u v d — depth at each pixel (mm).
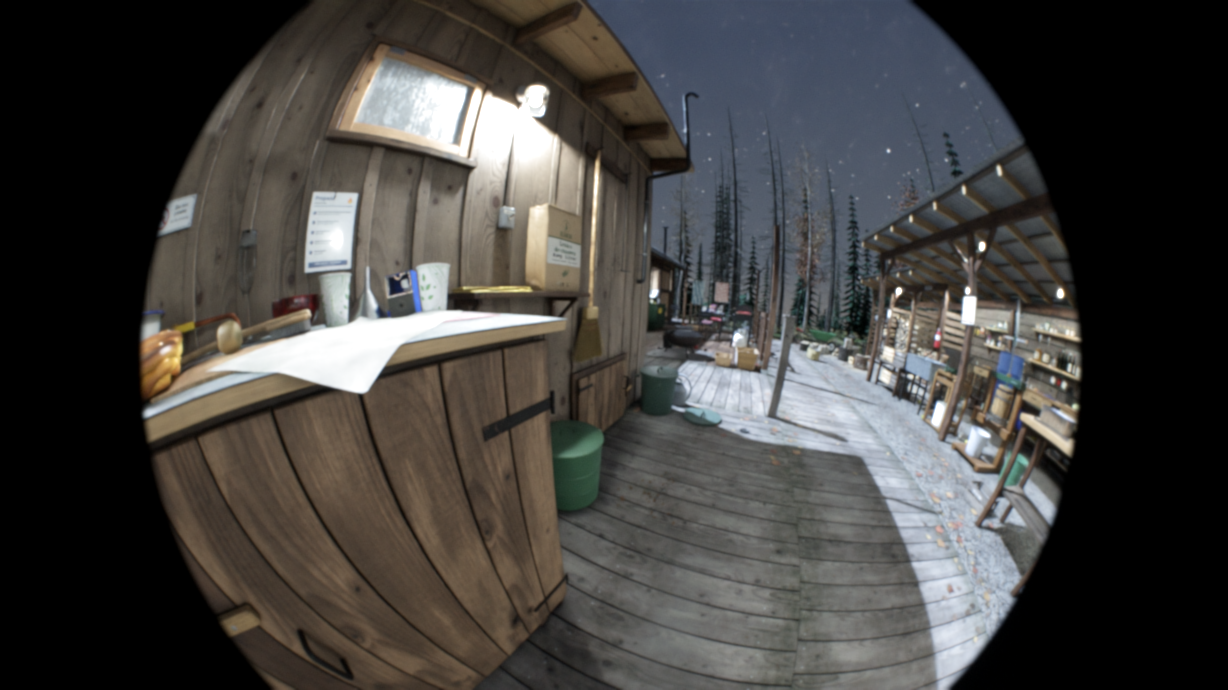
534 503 459
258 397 76
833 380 3441
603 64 830
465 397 306
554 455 1044
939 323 2905
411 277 466
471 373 310
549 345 1300
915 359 2079
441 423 276
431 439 263
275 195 180
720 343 6286
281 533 76
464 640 273
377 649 117
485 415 339
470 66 481
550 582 544
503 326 321
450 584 273
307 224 299
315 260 352
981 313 1439
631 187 1778
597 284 1603
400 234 569
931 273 2278
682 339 4396
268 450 86
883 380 3040
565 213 990
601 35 597
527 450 427
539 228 923
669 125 1399
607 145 1399
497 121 710
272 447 91
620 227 1753
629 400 2418
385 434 209
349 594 124
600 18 494
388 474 210
